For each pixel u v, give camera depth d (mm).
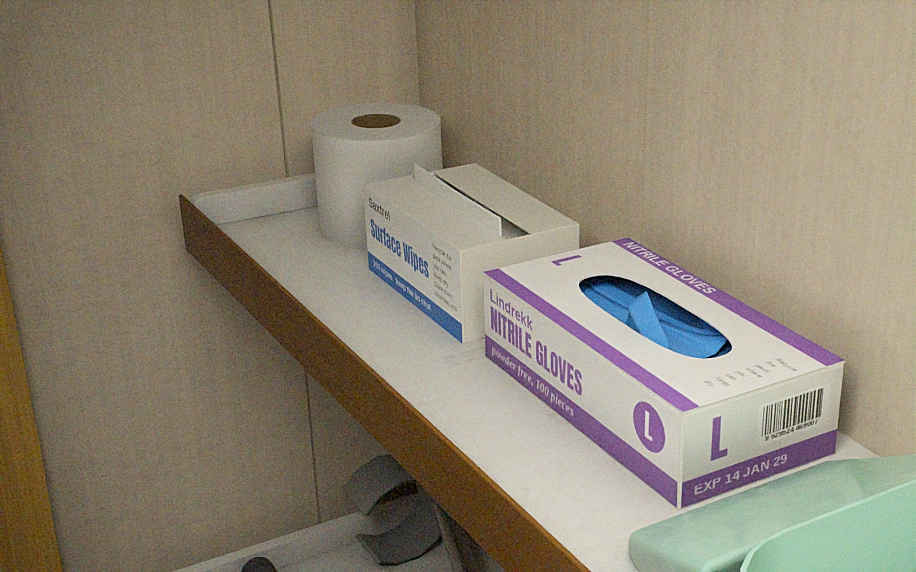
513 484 851
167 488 1355
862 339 875
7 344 1197
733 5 906
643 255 1007
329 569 1409
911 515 726
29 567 1291
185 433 1343
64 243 1211
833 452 886
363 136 1154
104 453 1306
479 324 1027
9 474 1244
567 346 895
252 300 1109
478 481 812
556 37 1103
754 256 949
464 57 1245
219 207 1228
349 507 1484
